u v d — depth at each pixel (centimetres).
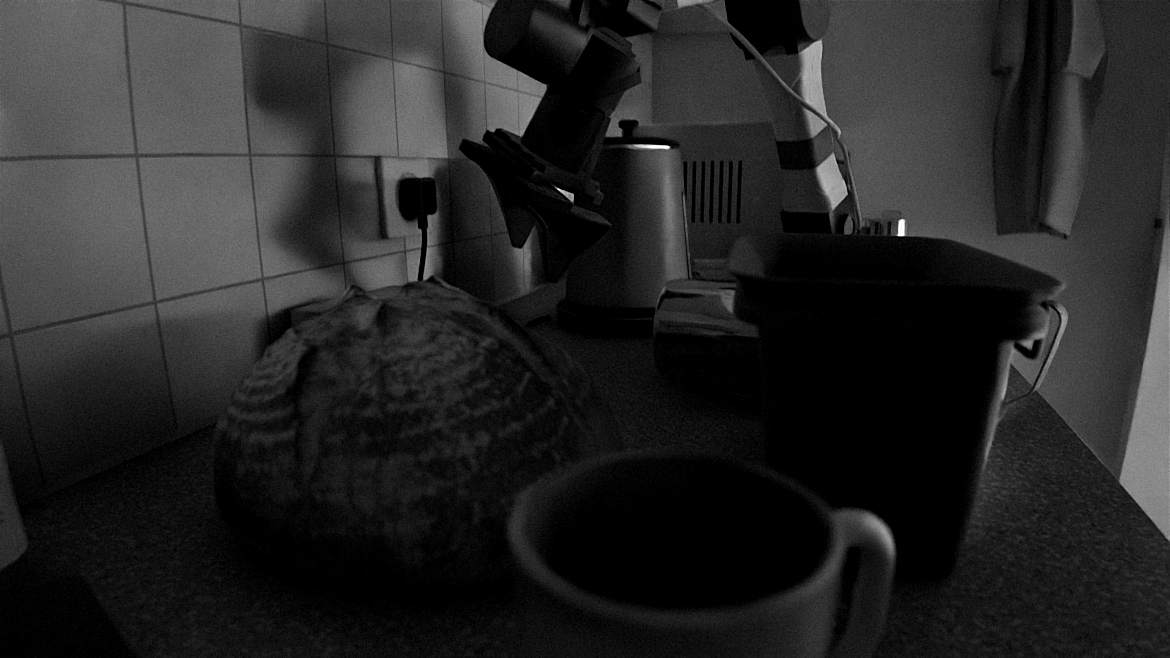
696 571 20.7
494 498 27.6
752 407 50.3
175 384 45.2
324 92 57.4
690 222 118.8
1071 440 43.4
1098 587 27.2
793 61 68.9
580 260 75.5
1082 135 133.5
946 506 26.9
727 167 114.4
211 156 46.7
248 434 30.0
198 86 44.9
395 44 66.4
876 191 156.1
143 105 41.0
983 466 26.6
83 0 36.0
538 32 45.6
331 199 59.5
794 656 13.5
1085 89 134.1
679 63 163.8
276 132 52.5
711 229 117.7
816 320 24.8
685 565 20.7
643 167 71.4
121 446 41.3
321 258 58.8
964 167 148.6
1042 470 39.1
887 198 155.7
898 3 145.0
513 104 92.9
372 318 33.7
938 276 37.7
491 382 30.8
